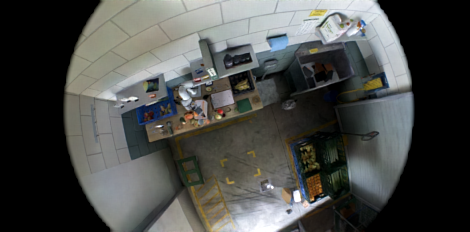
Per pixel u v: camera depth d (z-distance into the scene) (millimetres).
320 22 1198
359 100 1994
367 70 1636
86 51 561
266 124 2670
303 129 2659
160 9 614
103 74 893
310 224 2456
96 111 1134
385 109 1426
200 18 813
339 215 2280
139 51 881
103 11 410
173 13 685
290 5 882
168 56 1112
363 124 1952
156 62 1125
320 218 2467
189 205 2330
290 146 2451
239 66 1349
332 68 2314
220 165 2601
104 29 520
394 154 1293
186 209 2166
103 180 955
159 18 676
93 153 951
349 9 965
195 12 744
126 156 1441
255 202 2529
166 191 1987
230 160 2610
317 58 2206
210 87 1804
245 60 1342
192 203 2473
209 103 1820
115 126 1400
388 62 1194
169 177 2244
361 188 2108
